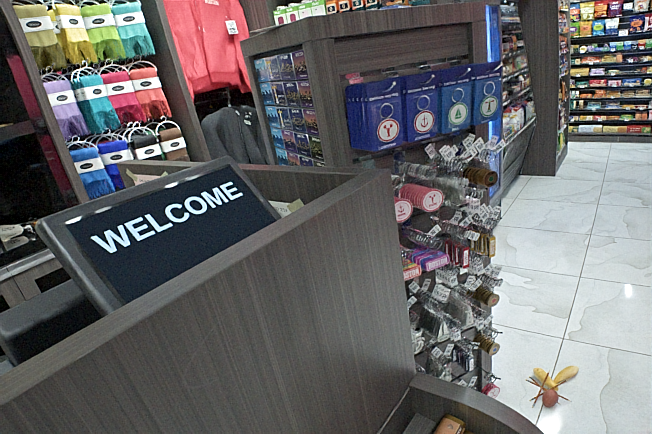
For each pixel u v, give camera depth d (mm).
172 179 451
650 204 3108
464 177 783
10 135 1480
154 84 2025
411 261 778
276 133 889
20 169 1821
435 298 799
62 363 232
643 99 4713
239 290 336
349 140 683
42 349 402
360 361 518
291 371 405
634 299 2078
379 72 685
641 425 1413
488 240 797
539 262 2570
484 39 733
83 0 1741
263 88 862
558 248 2699
